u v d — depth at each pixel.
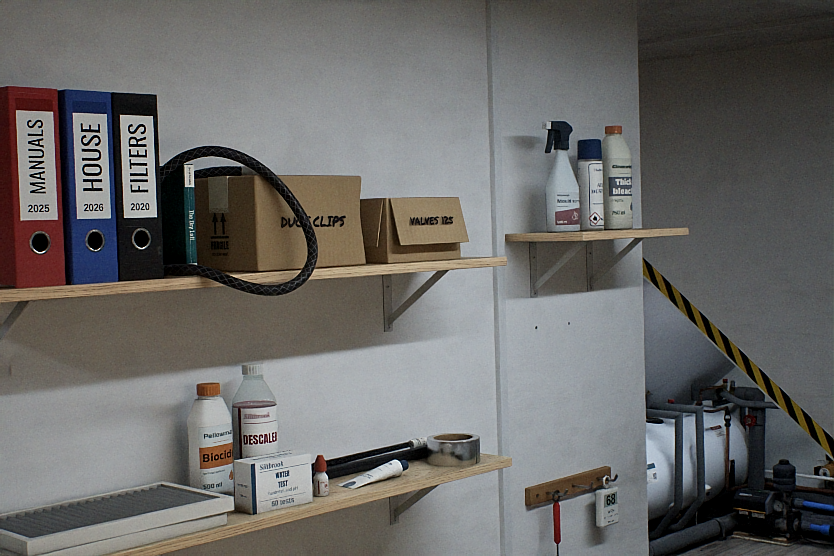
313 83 2.455
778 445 7.748
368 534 2.574
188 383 2.251
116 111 1.875
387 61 2.599
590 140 2.902
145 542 1.917
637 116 3.248
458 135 2.758
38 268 1.786
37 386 2.038
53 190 1.801
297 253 2.142
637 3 3.337
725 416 7.270
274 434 2.256
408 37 2.643
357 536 2.552
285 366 2.412
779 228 4.299
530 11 2.932
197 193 2.170
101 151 1.857
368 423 2.571
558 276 3.018
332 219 2.204
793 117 4.242
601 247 3.142
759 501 7.013
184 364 2.244
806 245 4.234
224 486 2.191
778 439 7.746
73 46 2.079
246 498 2.102
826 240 4.184
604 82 3.143
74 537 1.831
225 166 2.227
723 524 7.101
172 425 2.227
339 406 2.513
